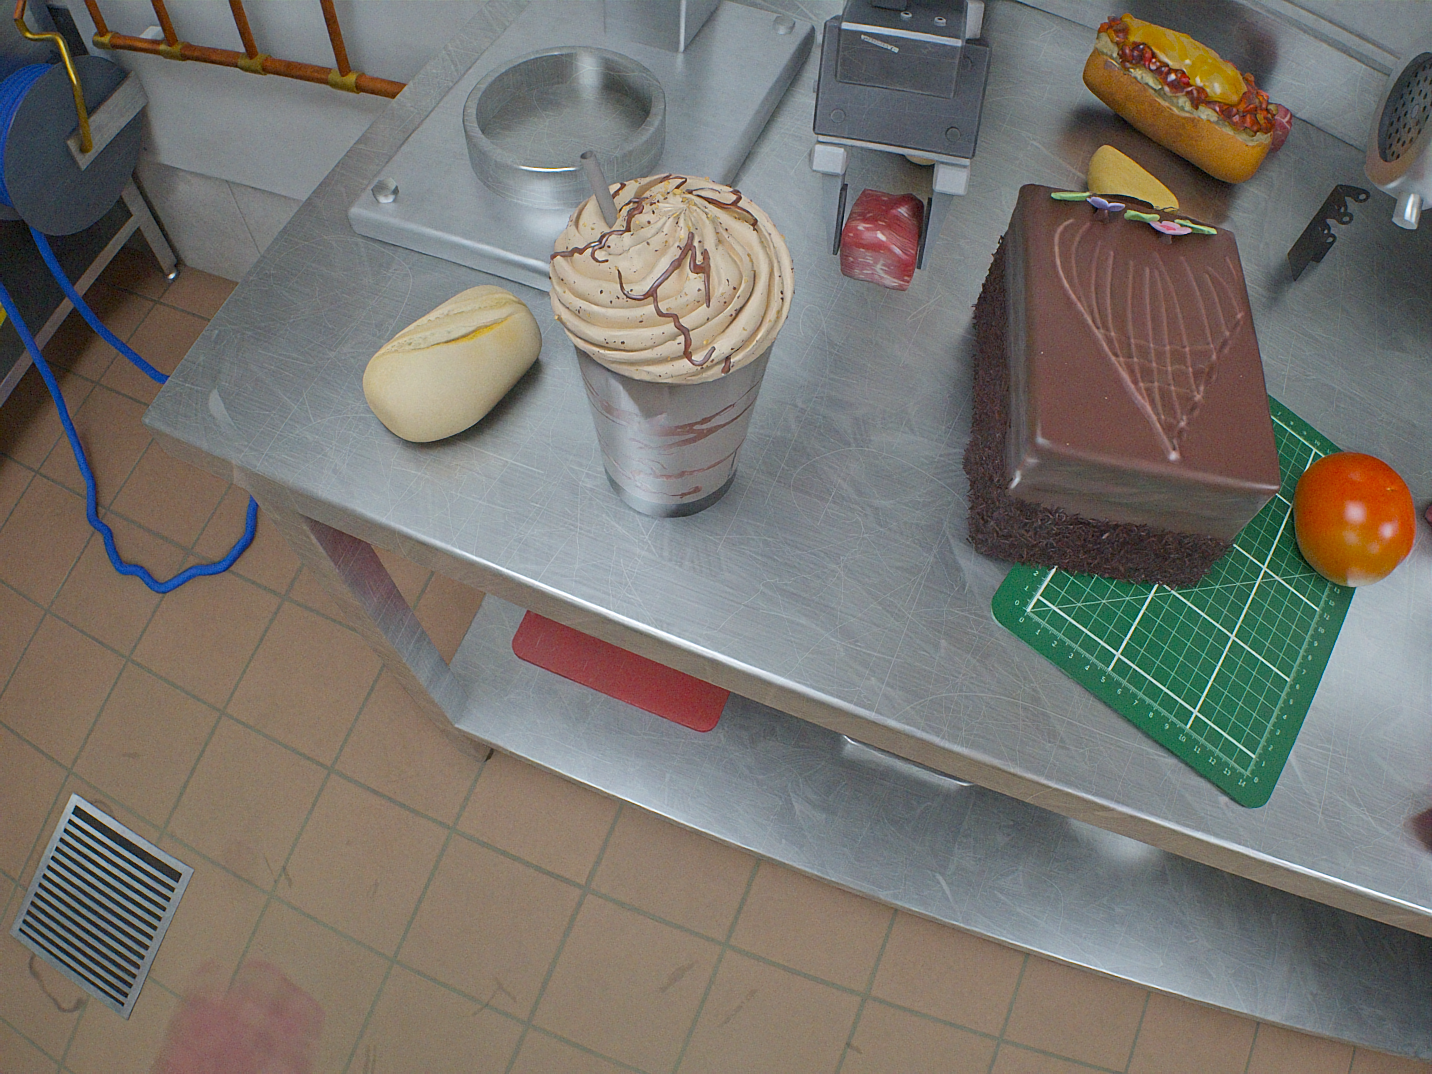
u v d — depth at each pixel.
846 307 0.533
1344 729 0.444
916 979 1.212
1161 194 0.556
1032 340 0.409
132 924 1.154
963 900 1.036
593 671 1.113
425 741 1.307
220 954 1.154
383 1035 1.133
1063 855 1.063
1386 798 0.429
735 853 1.272
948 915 1.028
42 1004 1.085
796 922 1.238
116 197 1.236
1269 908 1.041
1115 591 0.466
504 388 0.475
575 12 0.607
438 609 1.391
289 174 1.256
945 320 0.534
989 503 0.437
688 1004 1.183
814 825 1.065
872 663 0.446
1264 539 0.485
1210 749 0.433
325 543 0.651
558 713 1.100
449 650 1.366
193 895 1.184
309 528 0.622
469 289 0.478
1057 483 0.405
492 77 0.530
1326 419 0.529
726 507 0.475
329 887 1.210
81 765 1.242
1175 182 0.607
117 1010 1.096
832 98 0.367
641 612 0.450
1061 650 0.451
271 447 0.474
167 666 1.320
